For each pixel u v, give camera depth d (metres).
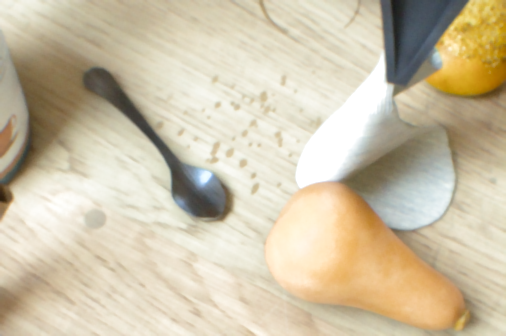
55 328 0.560
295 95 0.621
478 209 0.596
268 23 0.641
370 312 0.570
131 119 0.598
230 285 0.573
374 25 0.643
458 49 0.599
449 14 0.429
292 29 0.640
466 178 0.604
